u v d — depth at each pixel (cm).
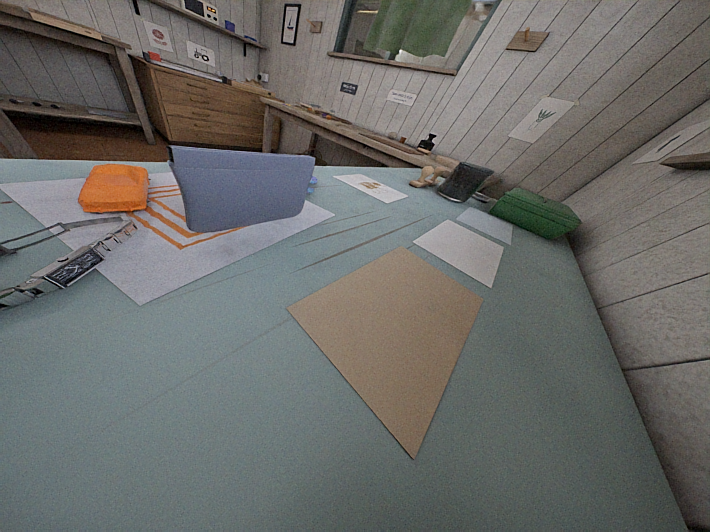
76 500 6.4
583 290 29.2
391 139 144.0
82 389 8.4
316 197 31.2
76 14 143.8
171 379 9.4
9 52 139.1
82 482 6.7
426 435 10.2
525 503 9.1
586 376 16.1
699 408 13.9
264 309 13.5
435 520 8.0
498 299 21.7
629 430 13.3
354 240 23.8
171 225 17.6
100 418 7.9
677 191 37.5
